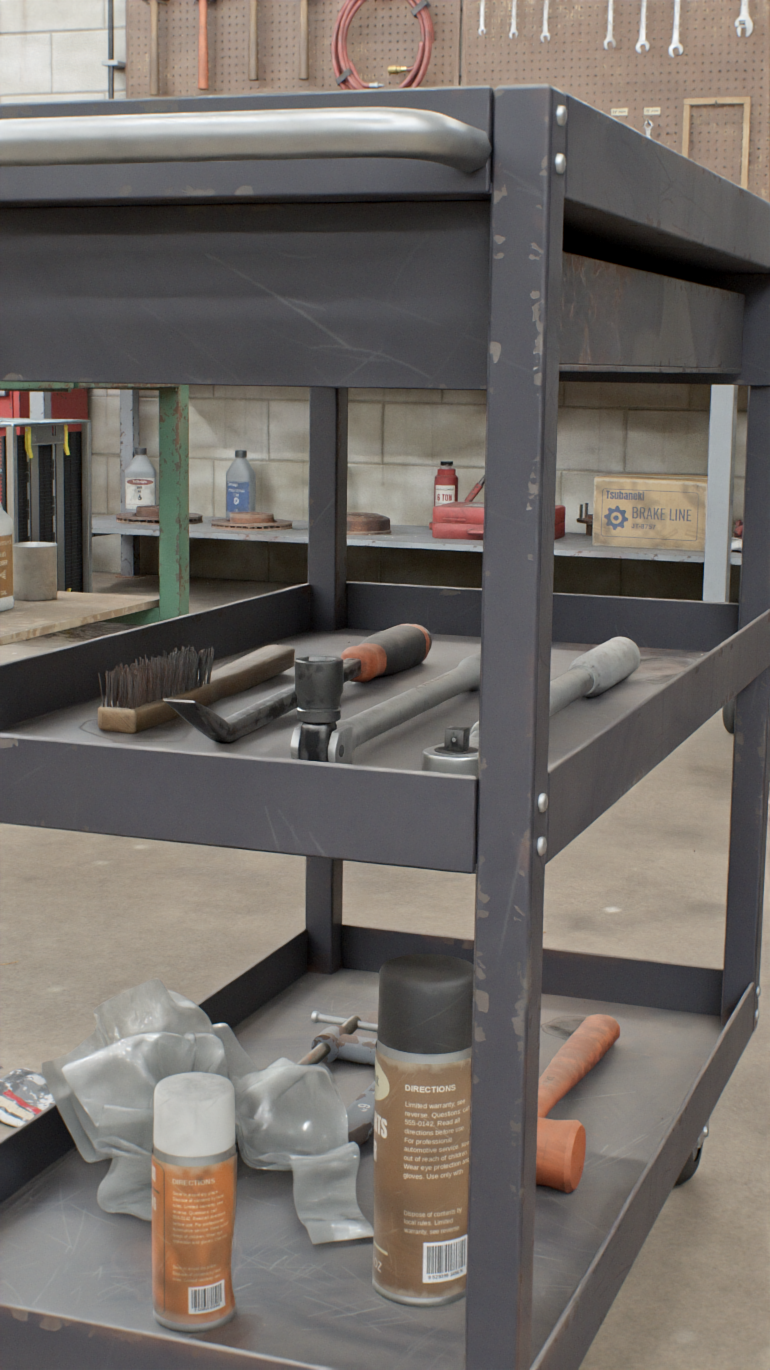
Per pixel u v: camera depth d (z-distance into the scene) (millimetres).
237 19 6227
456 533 5740
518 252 921
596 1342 1453
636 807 3233
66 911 2572
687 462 5958
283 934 2483
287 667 1549
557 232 930
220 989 1686
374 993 1818
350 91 939
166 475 4122
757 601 1676
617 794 1139
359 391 6294
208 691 1405
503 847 968
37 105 997
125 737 1289
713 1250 1608
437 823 978
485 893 974
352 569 6394
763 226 1493
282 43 6186
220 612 1630
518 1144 989
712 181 1288
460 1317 1199
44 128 905
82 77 6471
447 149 870
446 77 6018
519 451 935
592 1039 1625
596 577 6112
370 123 851
